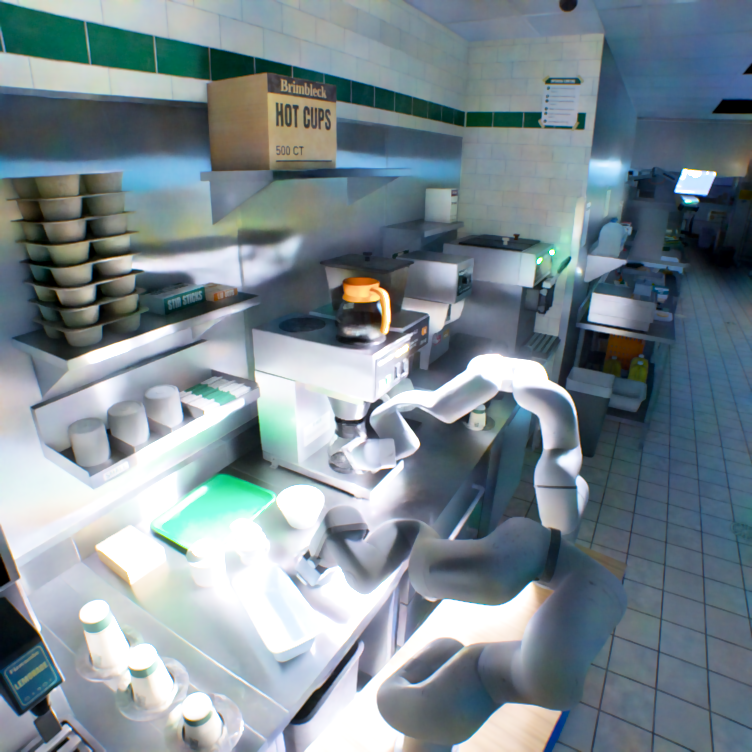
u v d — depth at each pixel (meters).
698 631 2.083
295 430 1.693
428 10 2.345
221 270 1.637
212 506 1.583
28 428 1.164
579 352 3.601
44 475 1.224
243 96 1.320
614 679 1.891
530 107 2.894
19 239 1.054
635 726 1.701
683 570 2.444
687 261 6.353
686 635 2.067
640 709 1.762
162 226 1.395
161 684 0.957
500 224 3.251
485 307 2.923
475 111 3.074
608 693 1.834
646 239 6.270
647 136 6.046
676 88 3.944
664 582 2.375
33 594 1.198
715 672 1.889
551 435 1.122
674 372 4.999
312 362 1.549
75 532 1.294
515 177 3.093
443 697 0.597
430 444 1.968
